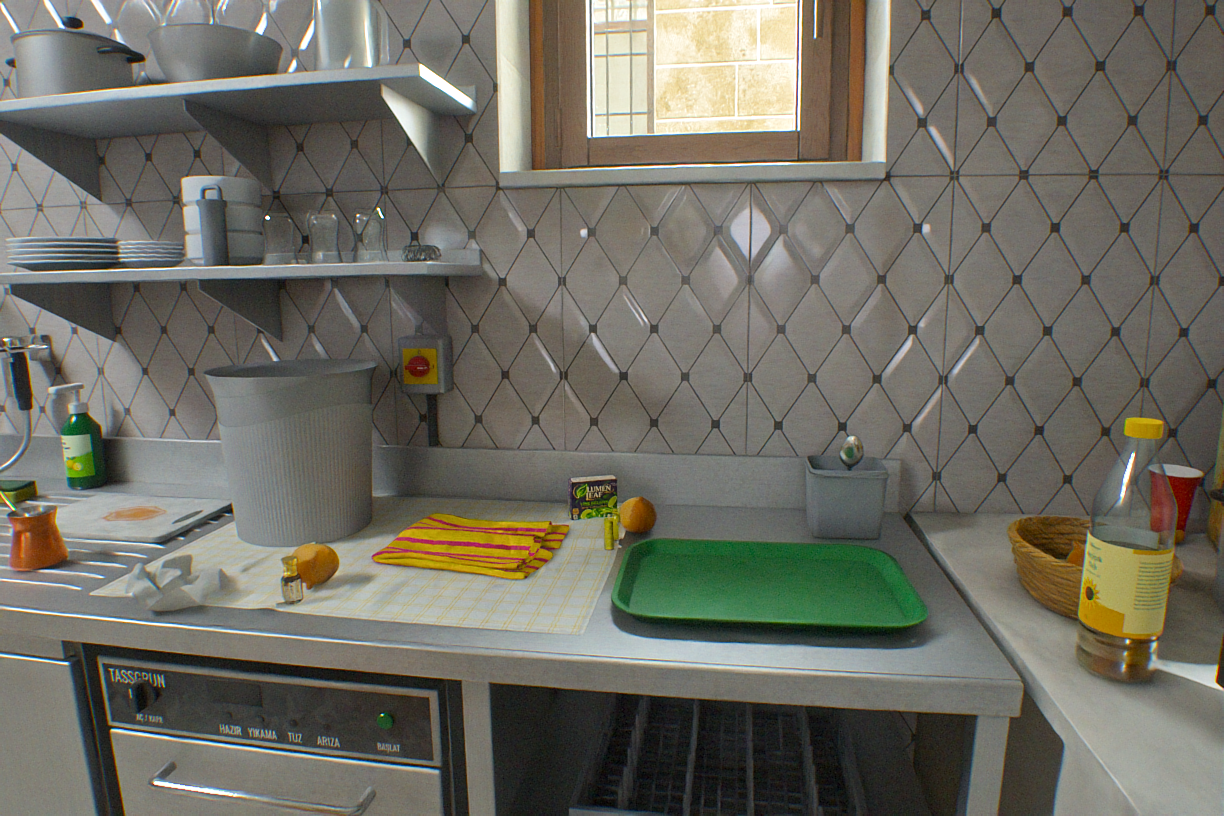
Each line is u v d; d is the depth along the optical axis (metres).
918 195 1.271
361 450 1.250
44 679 0.975
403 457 1.483
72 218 1.530
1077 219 1.237
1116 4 1.172
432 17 1.347
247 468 1.164
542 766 1.193
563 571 1.090
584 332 1.401
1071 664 0.800
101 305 1.518
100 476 1.553
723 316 1.357
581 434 1.435
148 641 0.925
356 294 1.458
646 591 1.008
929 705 0.781
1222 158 1.185
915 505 1.360
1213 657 0.802
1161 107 1.187
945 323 1.299
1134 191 1.215
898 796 1.106
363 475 1.264
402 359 1.400
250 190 1.298
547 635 0.893
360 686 0.911
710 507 1.395
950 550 1.155
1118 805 0.598
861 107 1.474
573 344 1.408
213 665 0.952
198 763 0.971
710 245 1.339
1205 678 0.759
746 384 1.371
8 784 1.021
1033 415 1.301
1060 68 1.202
